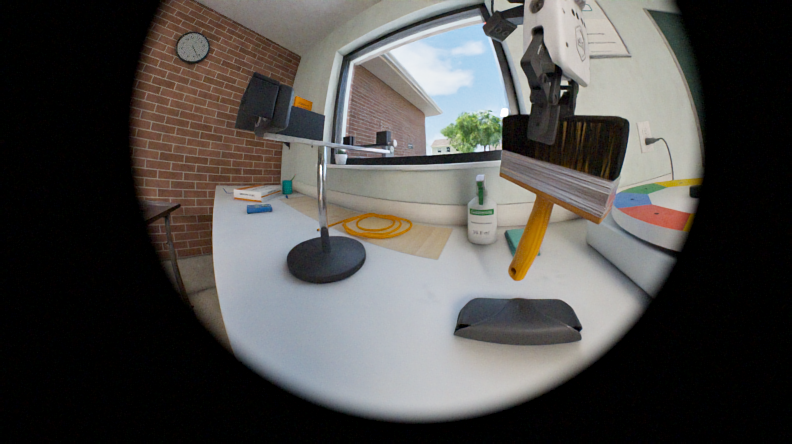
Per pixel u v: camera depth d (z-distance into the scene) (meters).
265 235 0.296
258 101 0.153
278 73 1.251
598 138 0.079
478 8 0.733
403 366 0.064
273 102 0.175
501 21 0.180
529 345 0.060
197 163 0.518
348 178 0.785
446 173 0.577
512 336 0.073
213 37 0.574
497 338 0.079
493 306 0.120
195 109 0.521
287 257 0.219
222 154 0.722
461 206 0.512
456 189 0.550
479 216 0.365
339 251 0.294
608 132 0.070
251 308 0.077
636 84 0.275
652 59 0.219
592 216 0.073
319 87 1.102
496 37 0.214
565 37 0.086
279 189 0.790
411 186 0.627
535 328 0.069
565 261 0.183
